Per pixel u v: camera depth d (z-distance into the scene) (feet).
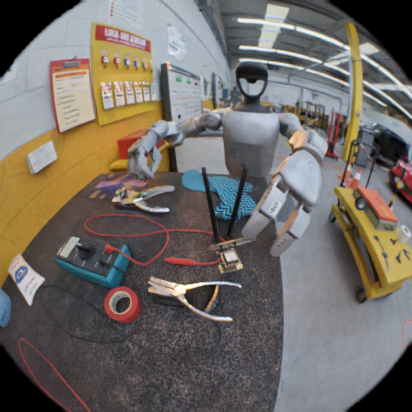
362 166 10.667
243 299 0.792
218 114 1.729
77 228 1.273
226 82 20.648
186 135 2.033
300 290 3.452
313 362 1.903
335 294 3.105
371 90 15.366
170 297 0.767
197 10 4.022
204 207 1.441
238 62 23.930
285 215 5.754
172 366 0.514
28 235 1.126
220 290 0.790
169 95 3.655
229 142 1.815
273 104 28.339
